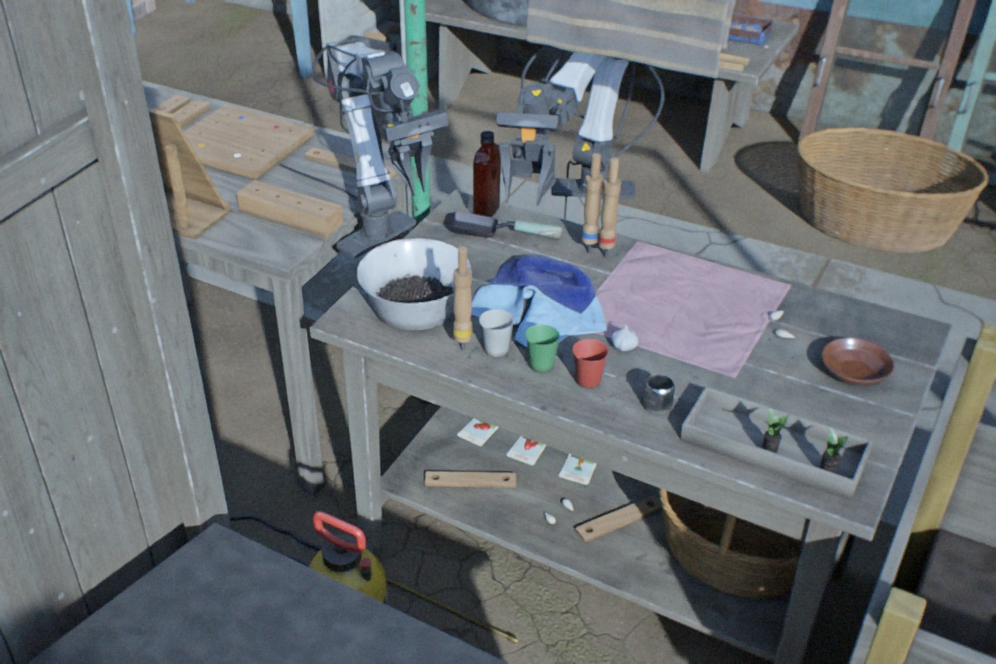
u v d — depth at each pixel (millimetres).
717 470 1971
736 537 2532
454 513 2648
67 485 1926
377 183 2775
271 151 2882
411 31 2550
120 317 1912
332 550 2404
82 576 2039
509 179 2339
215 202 2688
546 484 2704
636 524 2588
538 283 2384
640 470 2134
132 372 1985
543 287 2385
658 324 2301
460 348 2280
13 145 1600
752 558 2287
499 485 2702
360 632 1898
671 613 2391
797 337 2243
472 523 2621
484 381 2196
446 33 4483
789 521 2000
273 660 1827
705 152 4130
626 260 2485
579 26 2300
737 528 2553
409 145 2197
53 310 1769
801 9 4201
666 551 2520
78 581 2042
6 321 1690
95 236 1800
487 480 2709
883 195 3553
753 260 3709
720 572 2370
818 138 3861
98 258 1821
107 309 1877
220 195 2659
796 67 4334
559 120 2268
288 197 2652
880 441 2002
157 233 1806
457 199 2731
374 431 2560
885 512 2825
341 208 2613
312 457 2915
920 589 2279
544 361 2182
